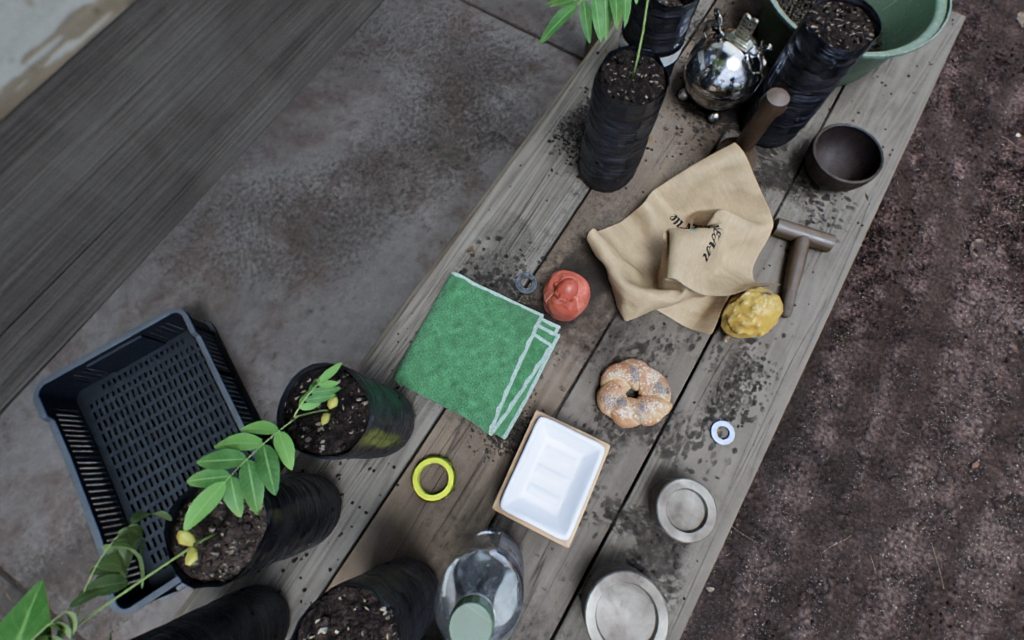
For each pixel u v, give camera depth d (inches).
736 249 25.25
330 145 56.55
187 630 15.93
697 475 22.84
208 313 50.54
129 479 45.74
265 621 19.21
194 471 45.52
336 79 59.31
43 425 47.18
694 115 28.69
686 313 25.02
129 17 8.01
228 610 18.13
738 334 23.25
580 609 21.21
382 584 15.89
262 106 11.18
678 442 23.28
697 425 23.47
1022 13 62.66
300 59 11.42
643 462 23.58
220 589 21.41
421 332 24.04
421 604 17.79
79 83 7.88
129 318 50.36
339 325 50.19
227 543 15.56
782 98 21.99
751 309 22.46
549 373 24.24
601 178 25.68
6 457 46.30
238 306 50.77
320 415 16.75
